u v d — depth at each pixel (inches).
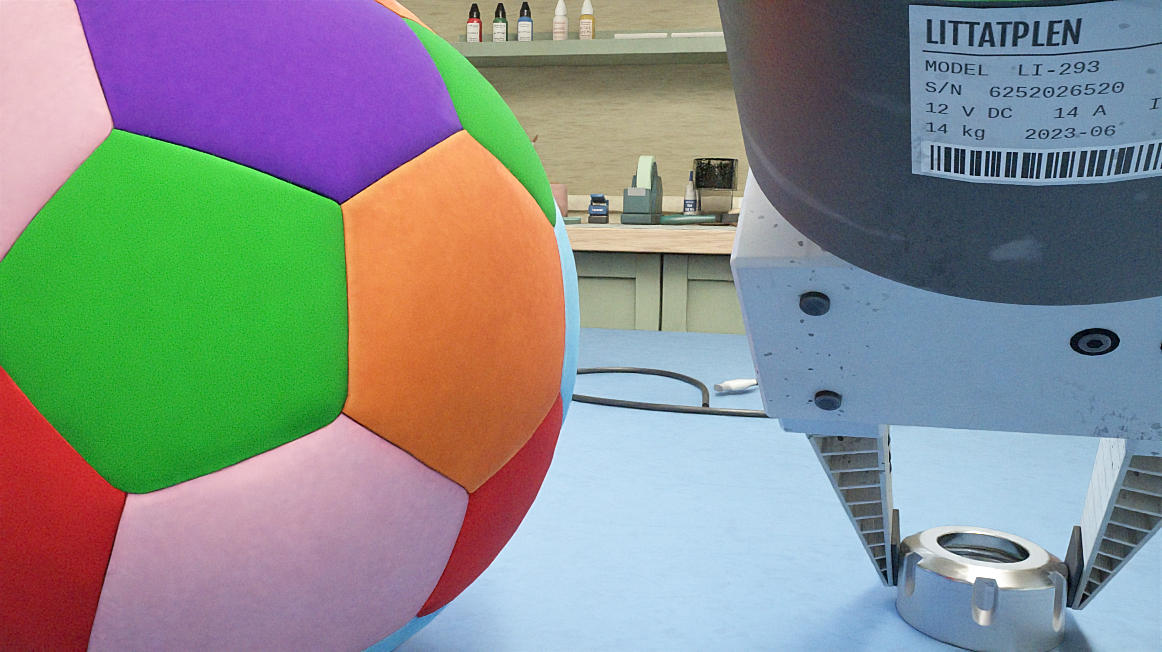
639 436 20.46
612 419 22.09
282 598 6.85
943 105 4.22
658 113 67.41
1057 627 10.74
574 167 69.21
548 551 13.49
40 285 5.84
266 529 6.49
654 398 24.65
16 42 6.37
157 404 6.00
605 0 67.26
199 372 6.06
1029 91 3.97
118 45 6.44
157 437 6.04
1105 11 3.60
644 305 50.38
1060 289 4.85
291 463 6.45
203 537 6.33
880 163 4.74
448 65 8.28
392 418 6.83
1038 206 4.45
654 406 23.05
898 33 4.08
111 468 6.03
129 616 6.49
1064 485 17.26
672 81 66.93
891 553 11.43
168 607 6.51
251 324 6.18
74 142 6.07
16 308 5.82
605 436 20.41
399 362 6.79
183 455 6.12
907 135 4.48
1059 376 7.08
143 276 5.95
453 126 7.71
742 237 7.14
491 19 69.21
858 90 4.48
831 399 7.97
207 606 6.60
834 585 12.43
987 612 10.59
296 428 6.41
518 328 7.78
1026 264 4.77
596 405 23.64
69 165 6.03
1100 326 6.54
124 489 6.09
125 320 5.92
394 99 7.26
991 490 16.87
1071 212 4.43
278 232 6.32
